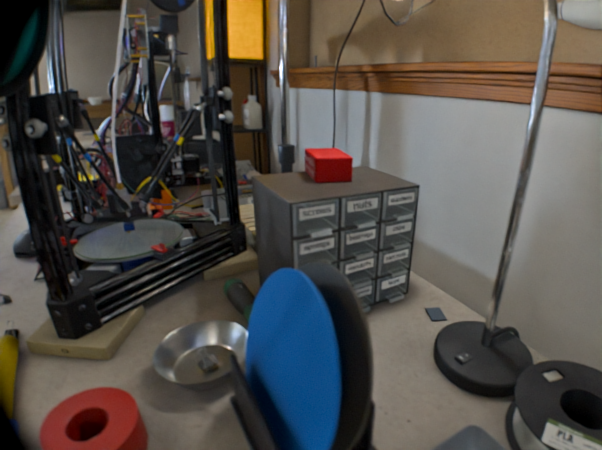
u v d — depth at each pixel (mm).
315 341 254
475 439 311
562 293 609
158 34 768
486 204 715
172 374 382
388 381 401
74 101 529
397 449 321
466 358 410
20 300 478
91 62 3299
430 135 809
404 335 480
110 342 397
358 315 261
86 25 3137
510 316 713
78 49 3179
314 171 483
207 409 347
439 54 926
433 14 913
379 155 984
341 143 1142
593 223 544
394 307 541
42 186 338
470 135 716
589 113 516
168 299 523
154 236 550
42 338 385
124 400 301
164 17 738
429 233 871
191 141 1416
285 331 292
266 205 471
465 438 310
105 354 390
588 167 534
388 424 347
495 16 765
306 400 256
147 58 751
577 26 625
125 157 786
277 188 451
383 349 451
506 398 383
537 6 680
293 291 288
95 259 464
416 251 925
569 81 515
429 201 851
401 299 563
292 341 281
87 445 252
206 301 526
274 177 504
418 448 323
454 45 879
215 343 437
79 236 555
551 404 320
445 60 913
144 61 697
